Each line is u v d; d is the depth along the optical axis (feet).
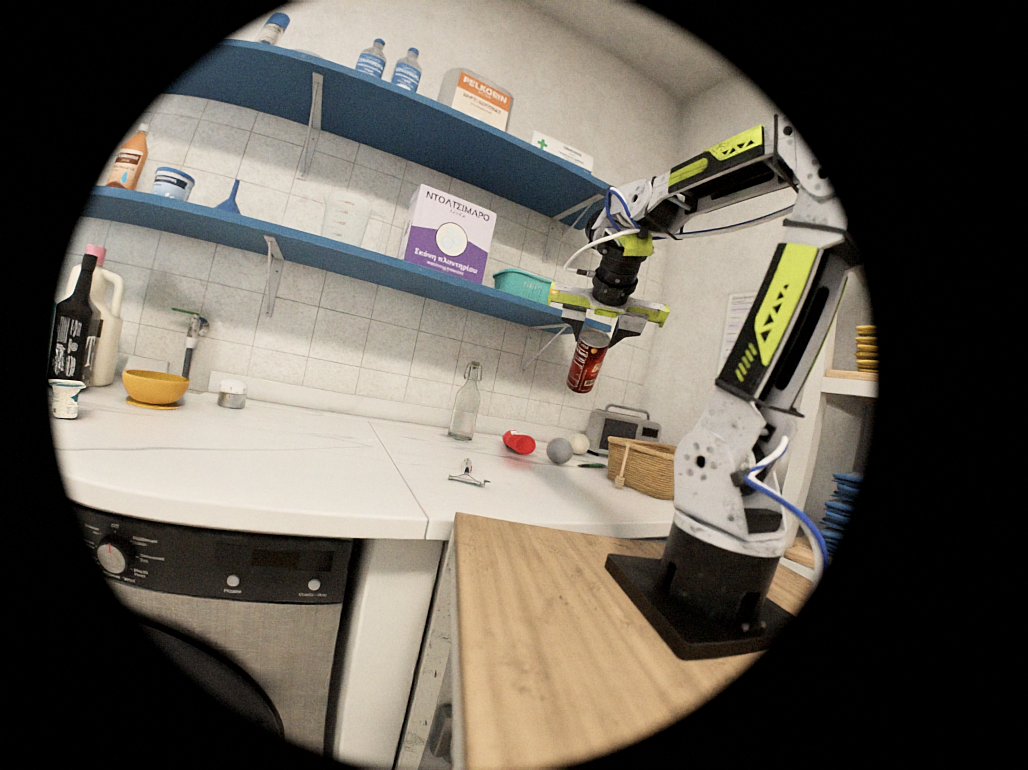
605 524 1.777
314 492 1.437
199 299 2.955
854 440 2.428
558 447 3.006
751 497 0.984
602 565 1.166
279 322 3.217
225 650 1.405
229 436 1.901
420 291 3.434
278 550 1.465
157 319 2.838
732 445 0.905
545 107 4.081
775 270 0.855
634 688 0.609
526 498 1.944
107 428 1.487
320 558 1.532
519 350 4.147
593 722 0.516
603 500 2.190
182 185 2.412
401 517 1.388
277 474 1.534
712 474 0.927
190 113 2.753
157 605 1.291
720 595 0.809
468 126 2.828
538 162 3.140
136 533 1.251
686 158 4.790
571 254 4.316
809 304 0.894
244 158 2.983
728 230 1.243
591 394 4.576
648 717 0.523
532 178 3.424
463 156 3.283
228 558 1.390
